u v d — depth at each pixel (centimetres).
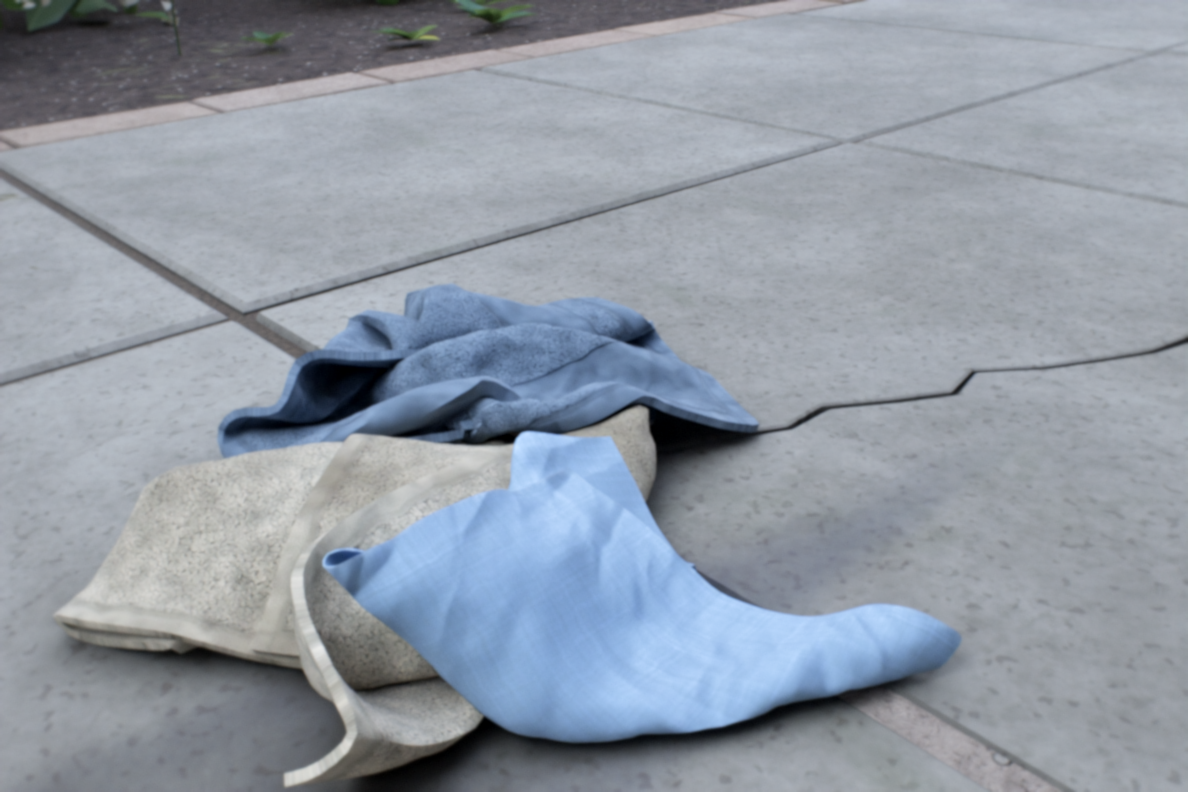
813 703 37.2
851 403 56.6
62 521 48.9
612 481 45.3
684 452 52.6
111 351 66.7
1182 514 46.5
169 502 42.2
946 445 52.4
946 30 161.0
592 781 34.4
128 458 53.9
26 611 43.1
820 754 35.1
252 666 39.8
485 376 49.8
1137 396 56.2
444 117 119.8
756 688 35.9
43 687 39.1
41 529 48.4
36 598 43.9
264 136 114.5
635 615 39.0
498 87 133.9
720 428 54.5
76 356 65.7
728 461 51.7
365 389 57.8
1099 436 52.7
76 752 36.2
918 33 158.0
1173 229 78.7
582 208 88.0
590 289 72.0
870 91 124.6
